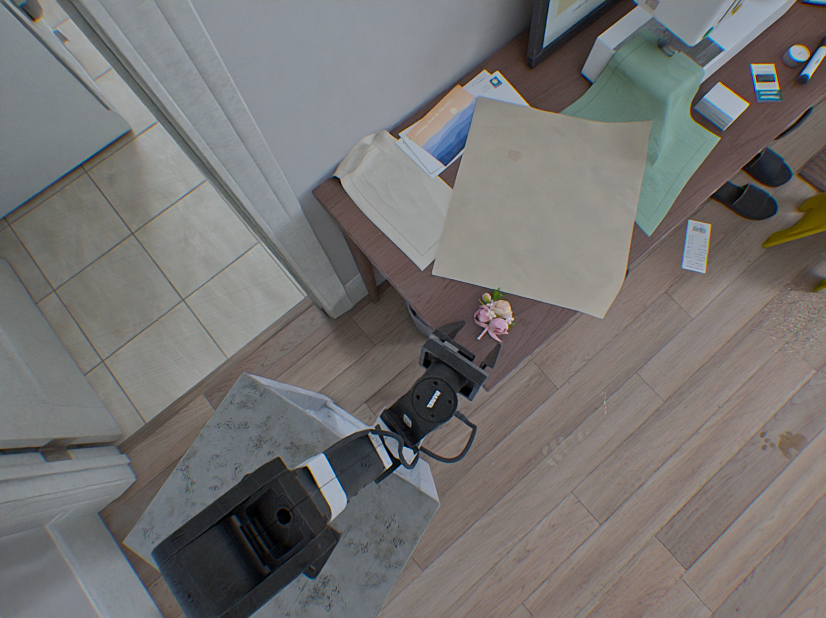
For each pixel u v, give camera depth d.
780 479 1.401
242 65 0.542
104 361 1.534
